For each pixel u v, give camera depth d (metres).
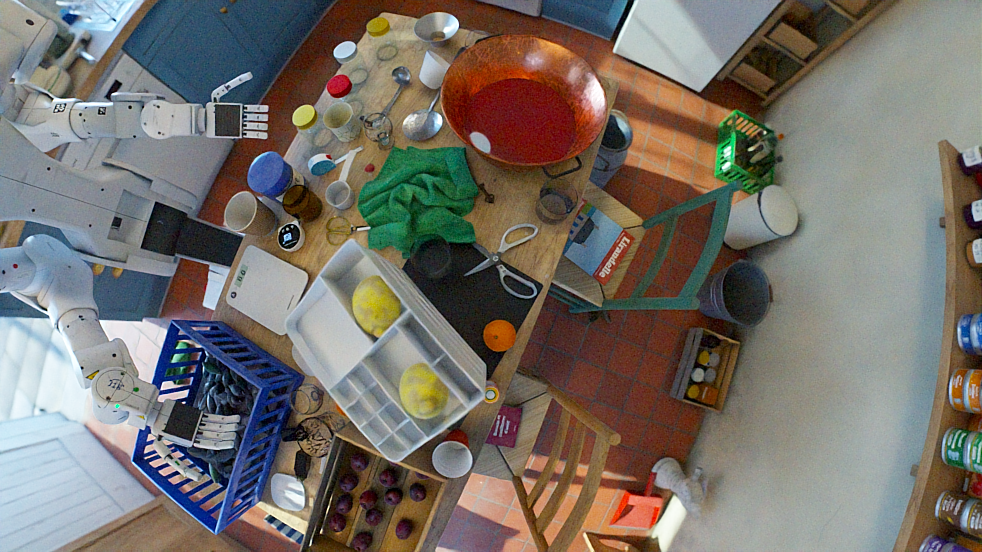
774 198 1.184
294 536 1.038
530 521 0.718
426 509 0.664
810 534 0.648
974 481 0.323
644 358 1.463
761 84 1.565
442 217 0.738
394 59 0.835
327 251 0.754
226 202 1.568
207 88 1.238
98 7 0.701
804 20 1.269
